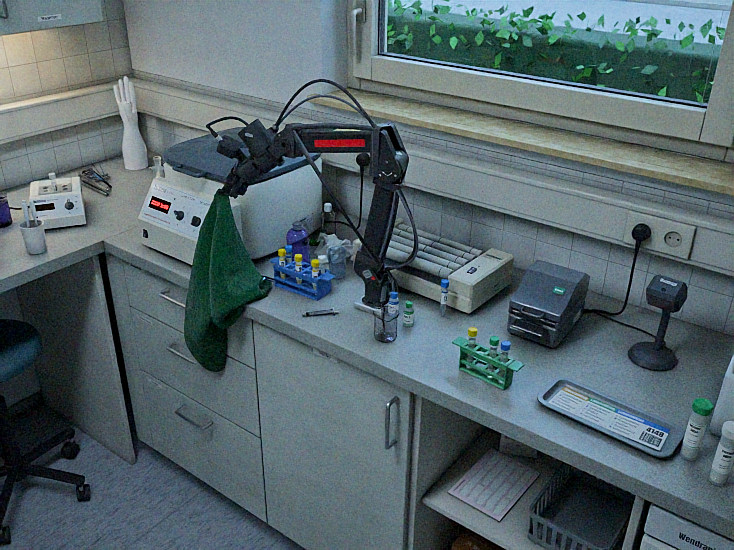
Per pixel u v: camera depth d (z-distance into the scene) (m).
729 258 1.603
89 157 2.728
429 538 1.925
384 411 1.688
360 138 1.609
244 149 2.045
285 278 1.899
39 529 2.327
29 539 2.291
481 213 2.027
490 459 1.908
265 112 2.357
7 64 2.382
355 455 1.820
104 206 2.379
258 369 1.942
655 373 1.584
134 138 2.647
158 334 2.200
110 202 2.410
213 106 2.466
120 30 2.674
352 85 2.299
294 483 2.044
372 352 1.645
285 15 2.204
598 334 1.722
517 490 1.810
